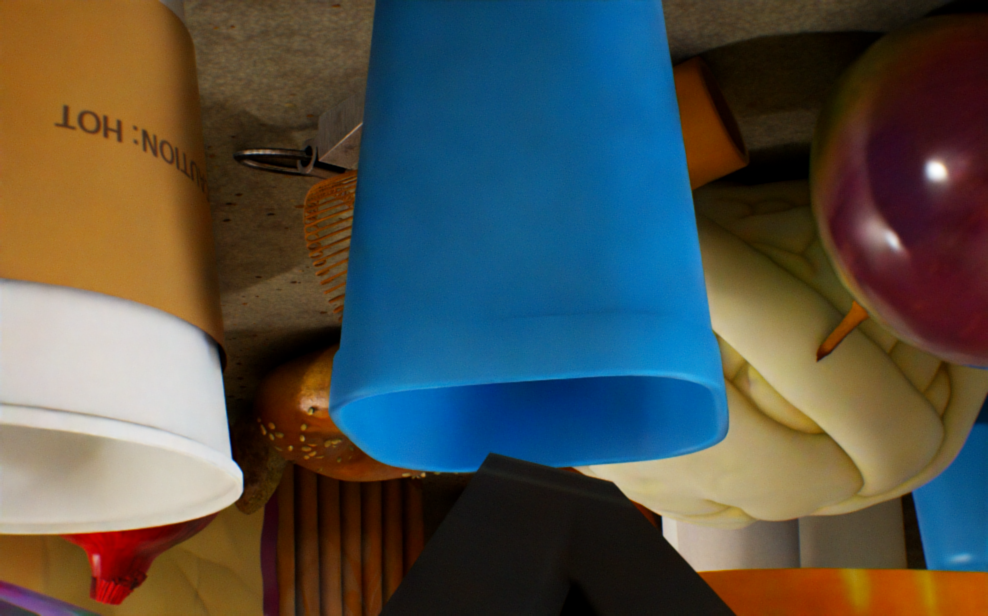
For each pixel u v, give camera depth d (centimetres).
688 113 35.4
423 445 30.6
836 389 39.1
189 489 29.1
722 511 43.5
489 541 10.7
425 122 26.8
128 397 23.8
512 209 25.8
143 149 25.7
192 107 27.8
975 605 11.8
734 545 53.7
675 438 30.0
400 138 26.9
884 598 11.9
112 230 24.6
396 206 26.4
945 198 31.1
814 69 37.5
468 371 24.9
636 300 25.2
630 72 27.1
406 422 30.4
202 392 25.6
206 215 27.4
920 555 72.4
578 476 12.6
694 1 34.3
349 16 34.5
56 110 24.8
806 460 40.5
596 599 10.6
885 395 39.5
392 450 30.0
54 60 25.1
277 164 41.8
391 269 26.0
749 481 41.0
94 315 23.9
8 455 30.6
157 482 29.7
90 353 23.6
